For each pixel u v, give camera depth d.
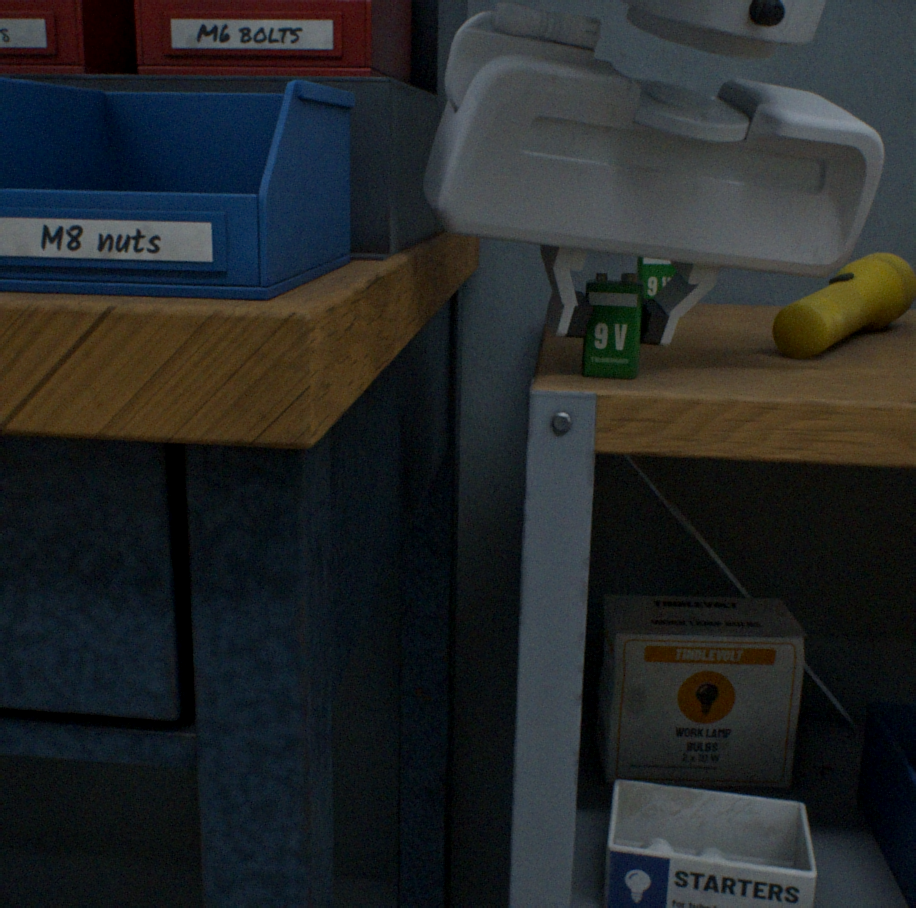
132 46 0.523
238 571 0.368
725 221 0.504
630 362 0.537
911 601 0.878
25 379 0.328
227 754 0.386
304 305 0.321
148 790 1.008
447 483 0.834
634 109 0.466
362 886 1.006
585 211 0.486
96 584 0.376
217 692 0.381
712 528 0.883
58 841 1.034
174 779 1.002
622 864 0.650
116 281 0.333
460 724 0.953
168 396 0.324
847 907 0.671
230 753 0.386
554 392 0.517
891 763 0.711
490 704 0.945
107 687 0.386
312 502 0.370
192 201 0.324
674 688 0.777
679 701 0.779
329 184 0.399
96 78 0.465
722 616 0.794
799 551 0.879
